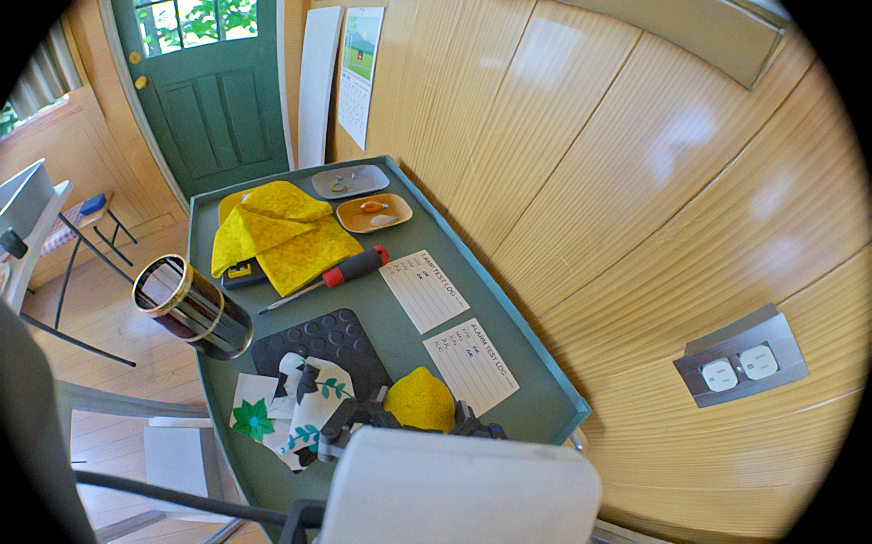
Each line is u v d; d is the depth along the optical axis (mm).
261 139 1222
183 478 397
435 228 444
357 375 268
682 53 87
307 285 321
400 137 504
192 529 385
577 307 293
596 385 293
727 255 123
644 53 113
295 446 188
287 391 233
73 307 618
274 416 208
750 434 96
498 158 317
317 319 295
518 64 222
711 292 143
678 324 179
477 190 378
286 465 189
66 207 516
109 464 360
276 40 774
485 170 347
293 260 304
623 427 259
